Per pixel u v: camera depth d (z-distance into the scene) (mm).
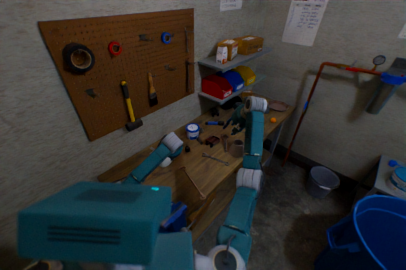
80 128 1046
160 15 1092
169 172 1286
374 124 1767
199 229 1612
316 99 2002
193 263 458
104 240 261
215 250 498
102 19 888
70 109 969
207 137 1582
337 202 2097
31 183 980
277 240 1779
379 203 1304
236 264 464
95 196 319
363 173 2017
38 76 822
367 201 1278
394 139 1721
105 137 1184
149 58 1155
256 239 1784
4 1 675
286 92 2185
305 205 2064
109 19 909
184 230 923
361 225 1442
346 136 1966
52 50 802
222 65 1434
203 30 1420
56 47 807
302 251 1709
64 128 985
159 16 1090
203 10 1341
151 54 1154
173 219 900
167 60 1261
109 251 262
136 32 1031
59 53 823
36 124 889
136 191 349
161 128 1526
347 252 1158
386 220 1352
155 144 1508
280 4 1844
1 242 997
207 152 1442
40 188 1023
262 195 2159
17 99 804
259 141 756
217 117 1819
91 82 966
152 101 1275
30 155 924
